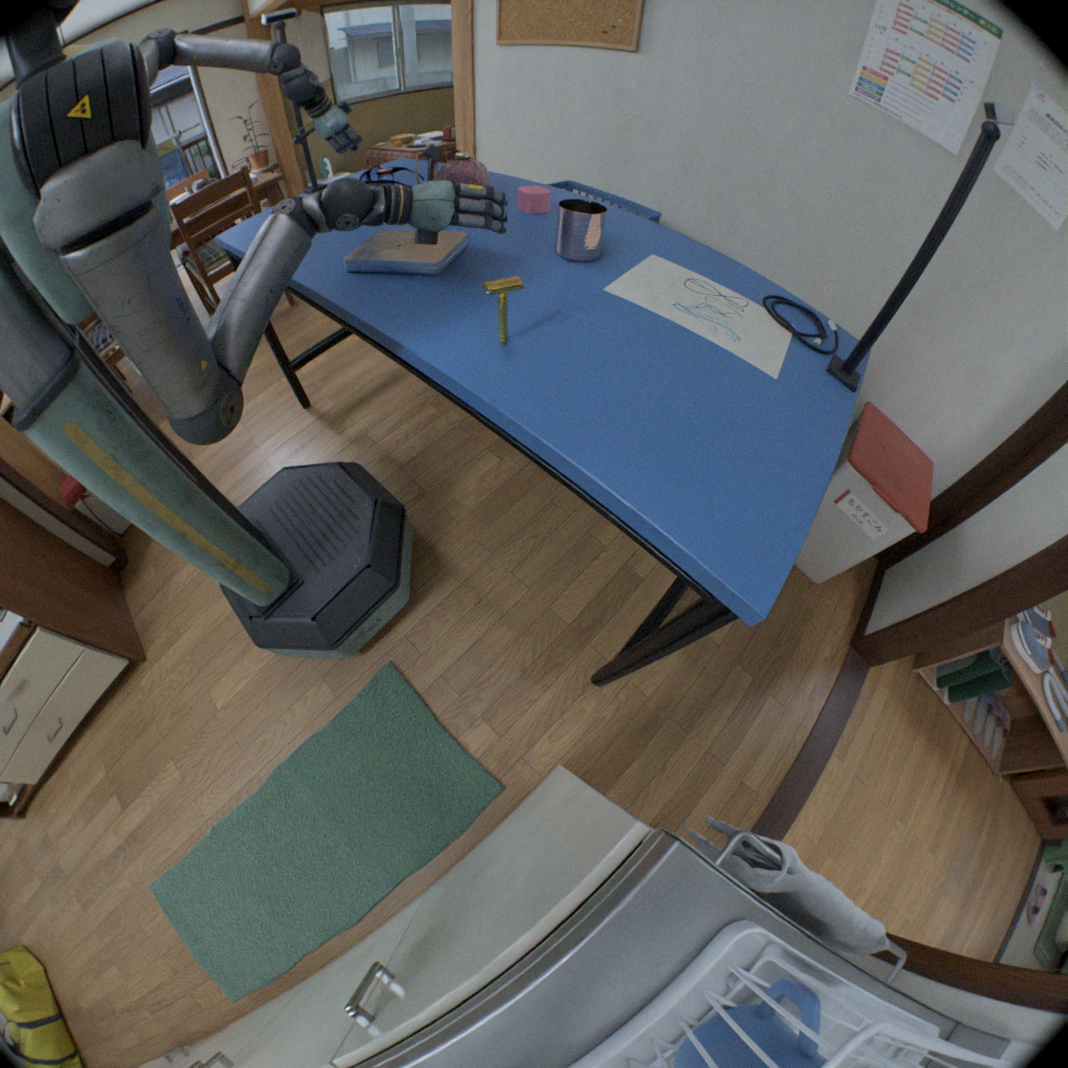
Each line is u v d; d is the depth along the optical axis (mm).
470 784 903
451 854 830
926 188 403
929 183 387
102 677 814
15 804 559
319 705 977
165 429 1404
